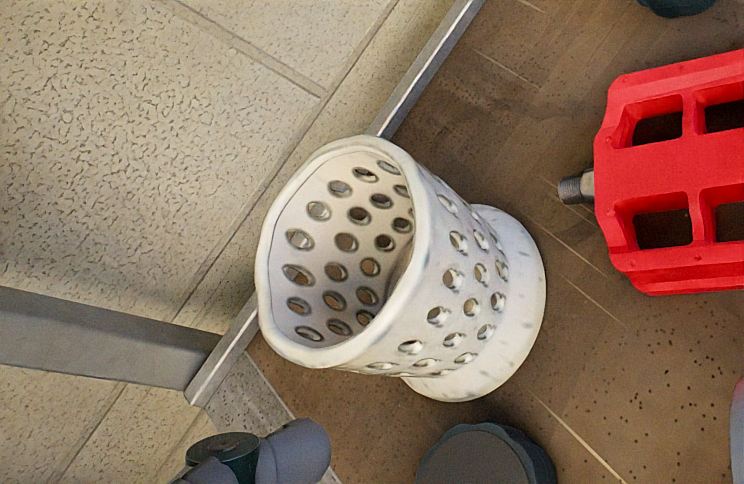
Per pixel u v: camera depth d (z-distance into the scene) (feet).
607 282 1.336
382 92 2.128
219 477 0.553
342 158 1.308
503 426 1.265
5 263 1.668
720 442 1.156
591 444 1.246
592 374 1.288
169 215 1.862
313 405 1.540
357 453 1.450
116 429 2.003
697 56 1.422
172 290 1.948
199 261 1.965
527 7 1.675
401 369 1.218
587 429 1.258
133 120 1.718
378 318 1.100
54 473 1.940
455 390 1.347
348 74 2.033
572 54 1.565
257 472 0.581
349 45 2.000
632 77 1.369
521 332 1.332
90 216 1.742
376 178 1.363
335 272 1.648
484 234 1.297
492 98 1.622
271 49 1.862
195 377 1.679
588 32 1.567
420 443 1.394
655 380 1.235
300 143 2.020
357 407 1.489
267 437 0.603
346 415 1.493
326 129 2.056
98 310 1.582
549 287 1.386
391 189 1.392
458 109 1.657
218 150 1.877
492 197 1.523
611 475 1.213
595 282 1.347
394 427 1.432
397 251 1.489
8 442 1.832
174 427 2.118
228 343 1.671
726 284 1.214
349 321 1.376
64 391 1.870
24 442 1.857
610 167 1.322
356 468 1.439
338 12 1.941
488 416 1.349
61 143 1.642
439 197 1.214
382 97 2.135
